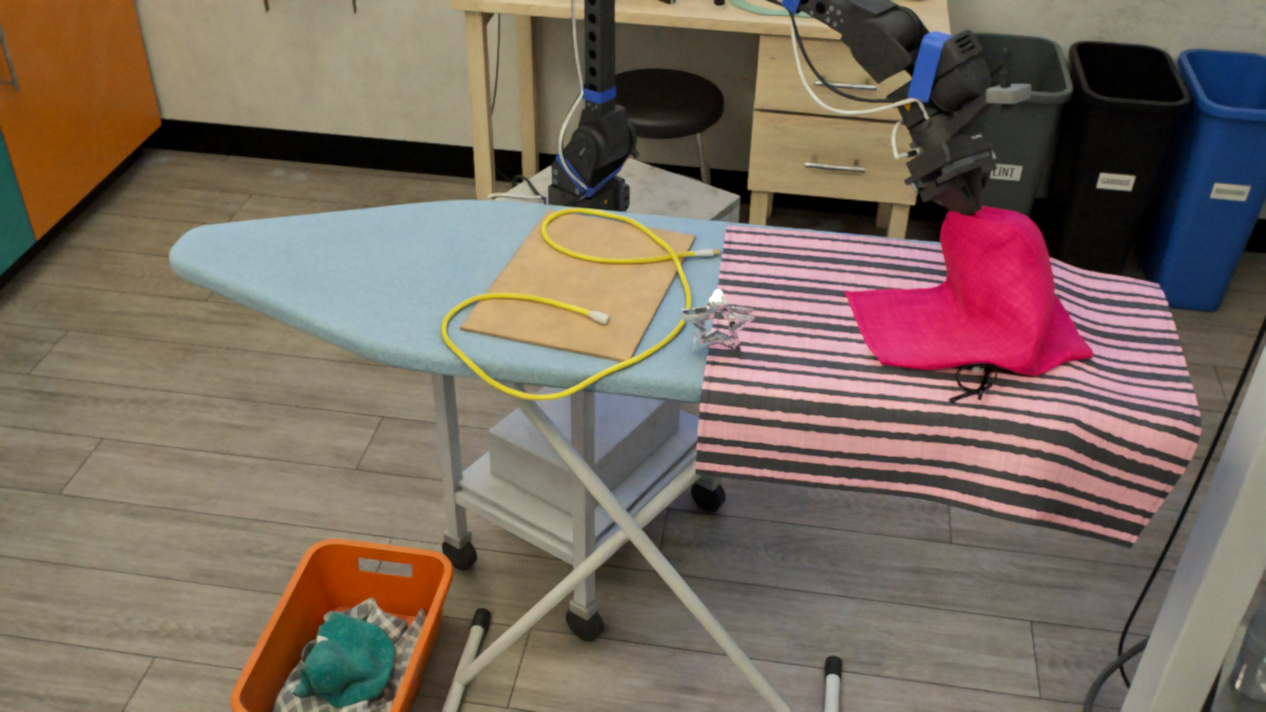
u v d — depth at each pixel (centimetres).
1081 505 139.5
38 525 243.3
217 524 244.4
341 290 153.3
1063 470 135.9
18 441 263.4
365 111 354.8
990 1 308.5
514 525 217.0
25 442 263.2
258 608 227.1
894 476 138.9
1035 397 138.1
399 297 152.3
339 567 222.5
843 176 283.4
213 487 253.0
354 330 146.5
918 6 271.8
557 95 342.3
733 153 344.2
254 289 153.2
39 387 278.5
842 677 216.7
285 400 276.3
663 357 143.3
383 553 219.3
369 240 163.1
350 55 345.2
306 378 283.0
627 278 156.0
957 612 229.4
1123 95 312.9
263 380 282.1
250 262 158.2
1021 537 245.6
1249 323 308.1
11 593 228.9
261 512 247.4
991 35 309.9
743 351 144.4
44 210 312.5
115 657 217.3
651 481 224.3
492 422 271.5
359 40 342.1
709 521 247.7
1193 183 291.4
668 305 152.0
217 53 351.4
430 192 354.2
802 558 239.9
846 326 148.9
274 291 152.9
